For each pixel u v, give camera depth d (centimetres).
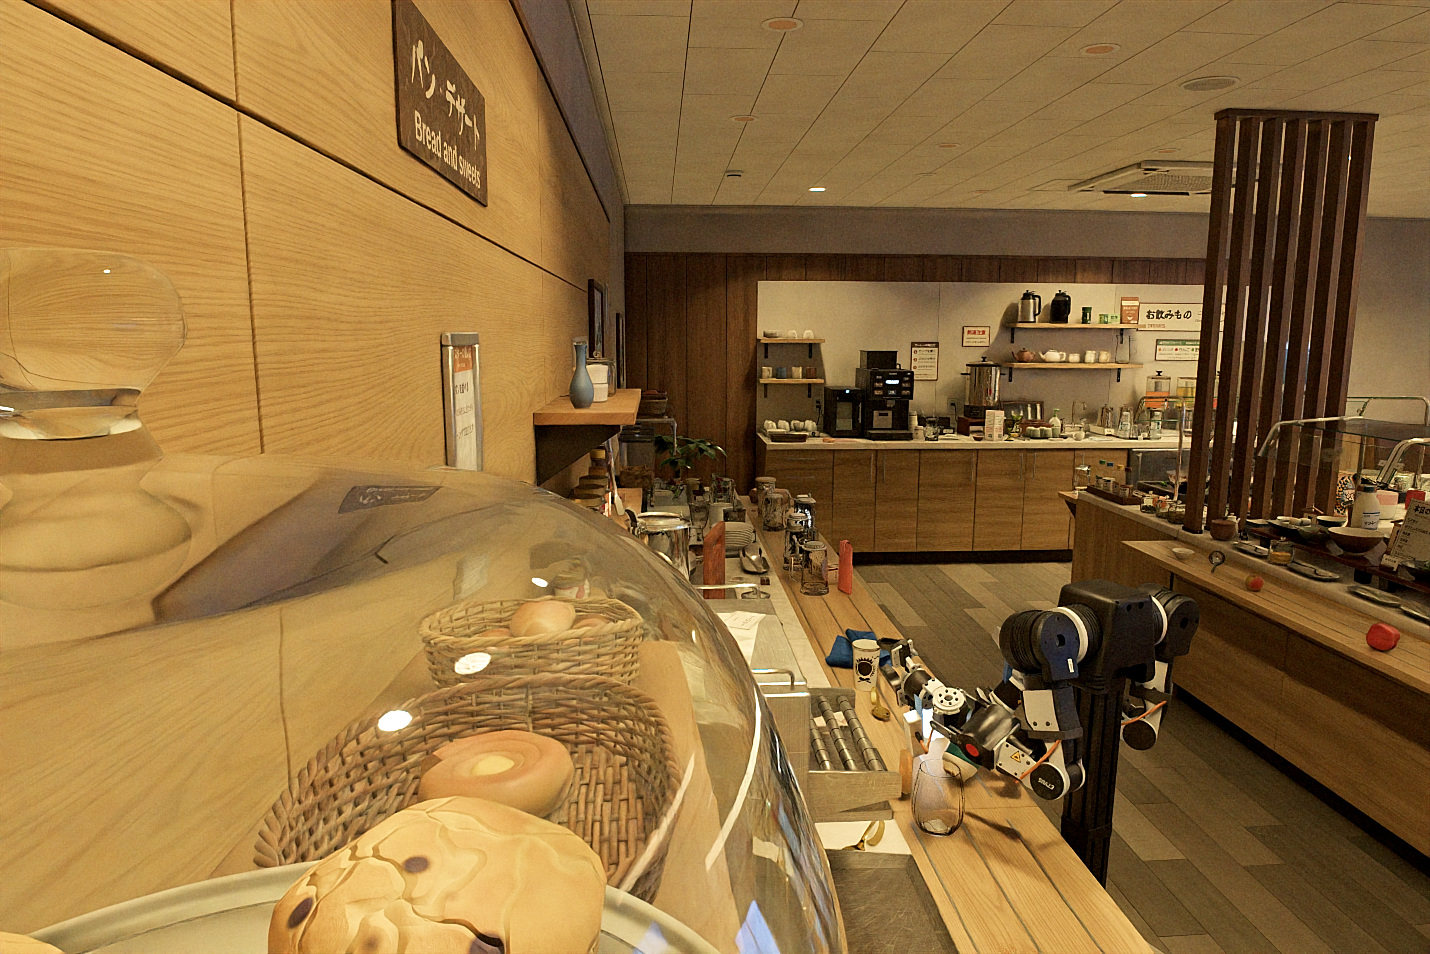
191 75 47.1
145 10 42.7
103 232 39.6
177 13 45.6
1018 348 700.8
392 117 83.8
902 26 273.3
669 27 275.3
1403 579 295.4
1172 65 309.4
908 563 662.4
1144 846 296.1
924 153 471.1
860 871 134.7
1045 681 144.9
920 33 279.7
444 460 104.1
